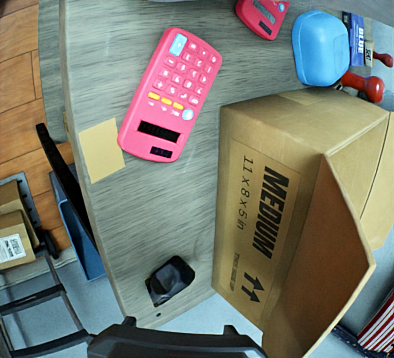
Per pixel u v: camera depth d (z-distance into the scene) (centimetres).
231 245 32.6
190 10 20.1
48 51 68.9
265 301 30.5
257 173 25.5
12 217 80.8
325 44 26.7
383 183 35.9
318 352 78.5
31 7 69.4
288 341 20.2
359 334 59.5
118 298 30.6
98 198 22.6
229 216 31.1
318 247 17.8
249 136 24.8
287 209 23.8
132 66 19.6
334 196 15.8
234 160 27.5
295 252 24.4
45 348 61.1
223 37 23.3
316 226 18.8
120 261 27.1
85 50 16.8
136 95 20.4
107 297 104.2
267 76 29.1
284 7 24.7
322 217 17.7
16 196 84.9
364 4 6.7
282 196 23.8
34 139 95.4
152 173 25.1
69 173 63.4
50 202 110.5
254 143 24.6
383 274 62.3
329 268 15.1
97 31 16.6
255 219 27.7
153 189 25.9
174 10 19.3
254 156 25.1
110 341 14.2
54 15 63.9
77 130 19.1
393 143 32.3
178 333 16.5
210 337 16.2
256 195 26.5
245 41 25.1
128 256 27.5
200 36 21.9
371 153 34.1
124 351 13.1
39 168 101.4
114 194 23.5
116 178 23.0
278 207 24.6
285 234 24.8
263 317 31.9
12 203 82.8
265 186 25.2
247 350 14.6
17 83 81.2
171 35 19.3
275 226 25.6
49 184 107.1
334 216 15.5
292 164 21.9
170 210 28.4
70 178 61.5
